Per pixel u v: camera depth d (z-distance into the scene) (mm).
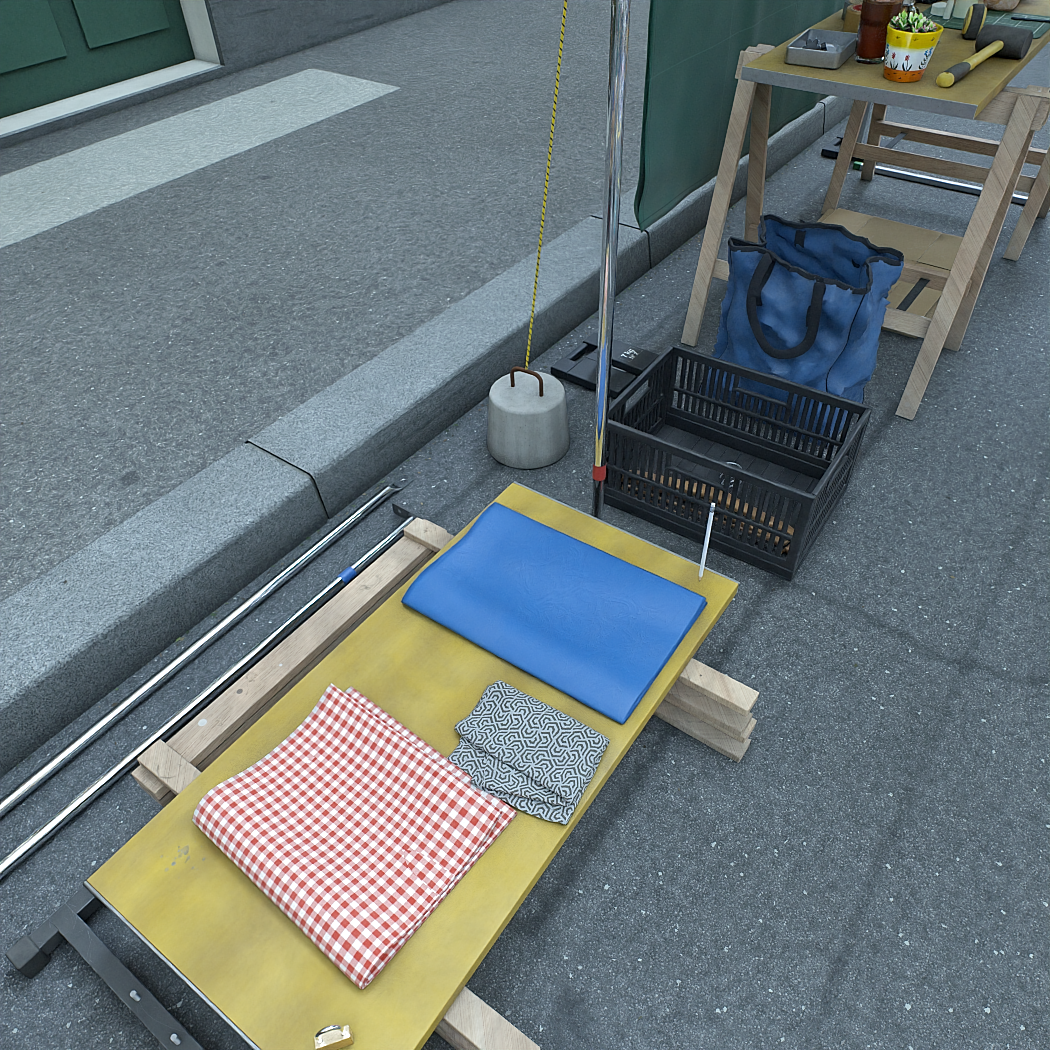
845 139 2869
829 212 2928
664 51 1918
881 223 2830
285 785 1209
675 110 2077
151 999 1160
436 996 1021
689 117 2140
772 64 1856
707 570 1519
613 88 1137
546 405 1945
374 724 1257
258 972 1046
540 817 1179
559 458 2043
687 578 1506
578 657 1357
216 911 1102
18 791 1416
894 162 2827
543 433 1969
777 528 1681
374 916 1066
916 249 2686
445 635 1426
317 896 1075
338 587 1739
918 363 2060
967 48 1905
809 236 1975
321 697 1298
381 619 1456
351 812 1186
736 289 1971
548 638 1388
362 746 1250
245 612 1702
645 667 1352
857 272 1964
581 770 1204
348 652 1406
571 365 2298
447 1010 1031
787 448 1962
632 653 1371
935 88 1710
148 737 1481
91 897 1265
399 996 1022
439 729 1293
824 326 1881
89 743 1495
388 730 1248
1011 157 1787
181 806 1211
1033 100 1728
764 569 1764
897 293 2486
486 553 1540
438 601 1446
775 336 1954
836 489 1810
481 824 1152
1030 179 2627
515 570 1507
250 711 1390
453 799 1170
